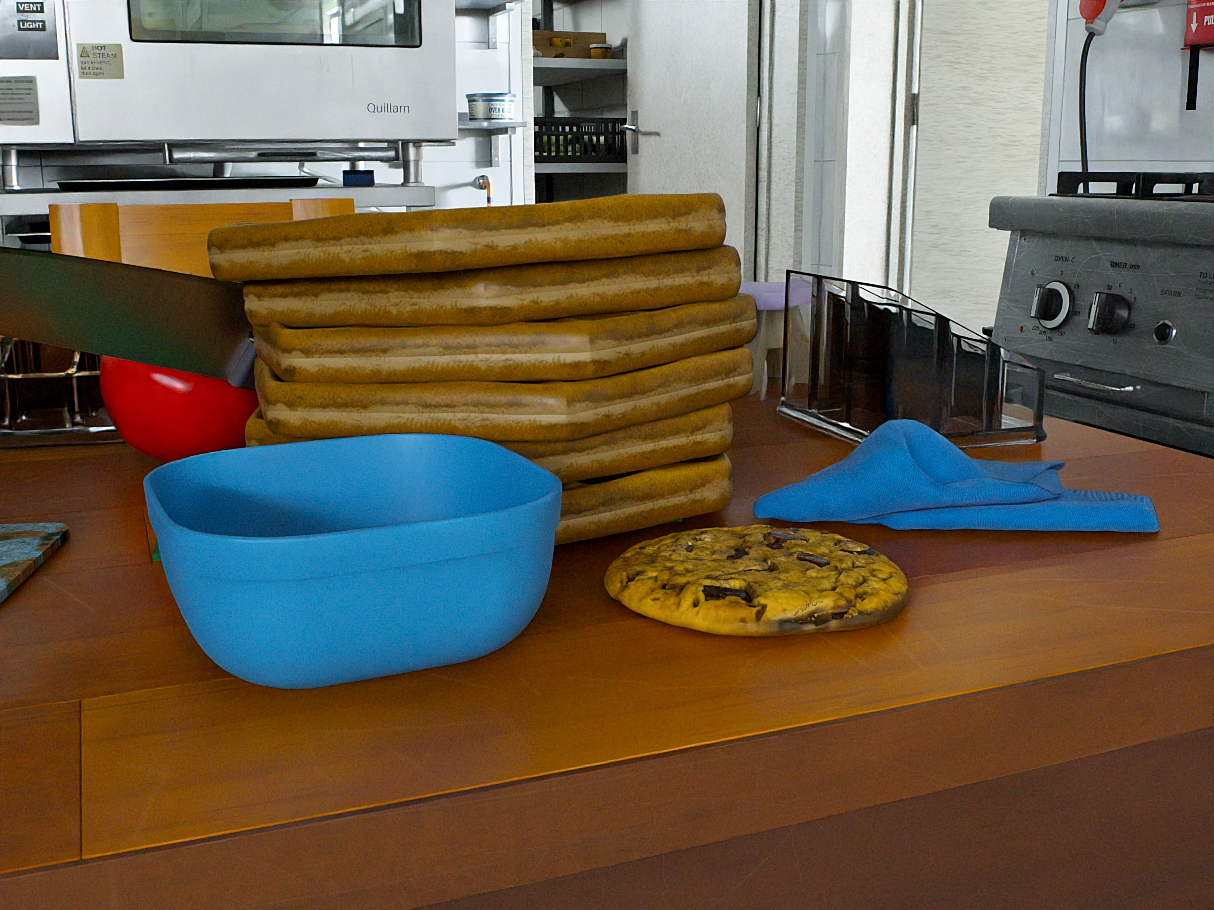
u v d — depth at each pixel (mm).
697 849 300
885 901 327
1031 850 343
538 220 381
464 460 375
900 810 322
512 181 3353
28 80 2179
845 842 317
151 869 236
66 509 473
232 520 360
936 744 303
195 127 2300
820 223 3730
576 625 352
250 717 294
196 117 2297
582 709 298
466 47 3235
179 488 346
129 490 500
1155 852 363
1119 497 472
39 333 452
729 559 376
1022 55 3521
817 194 3710
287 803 254
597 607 367
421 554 287
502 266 394
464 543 291
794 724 290
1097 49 2646
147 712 296
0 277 430
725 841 303
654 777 275
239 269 416
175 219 1265
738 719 292
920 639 341
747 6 3740
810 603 345
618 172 5105
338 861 250
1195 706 336
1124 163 2608
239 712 296
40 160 2918
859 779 297
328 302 418
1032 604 367
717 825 284
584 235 389
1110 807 352
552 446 411
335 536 277
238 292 496
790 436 595
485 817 261
